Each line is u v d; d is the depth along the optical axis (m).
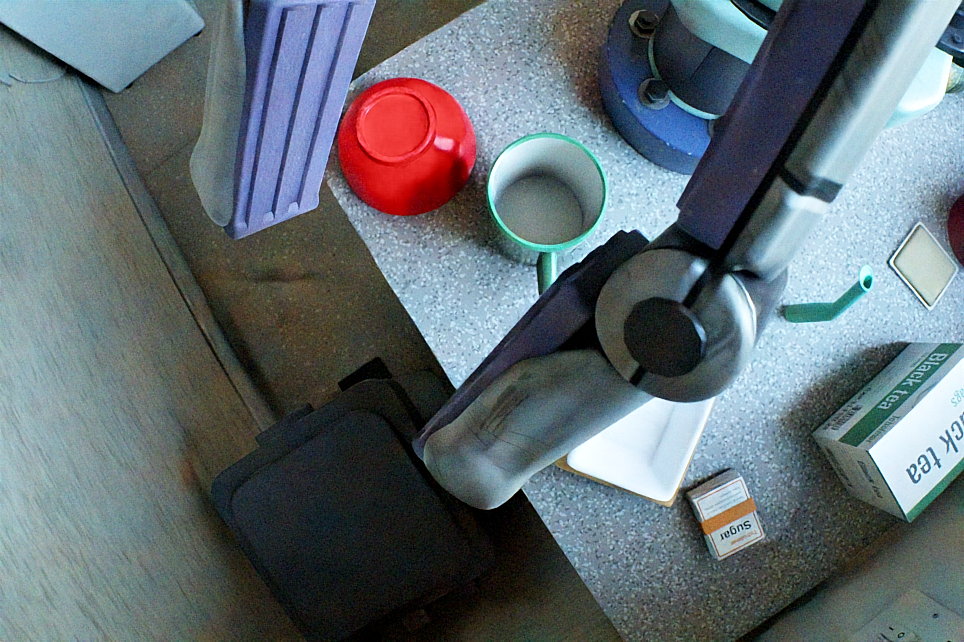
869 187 0.446
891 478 0.360
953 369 0.359
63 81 1.234
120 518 0.718
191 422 1.039
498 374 0.053
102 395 0.832
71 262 0.932
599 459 0.416
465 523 0.760
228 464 1.076
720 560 0.448
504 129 0.457
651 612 0.449
